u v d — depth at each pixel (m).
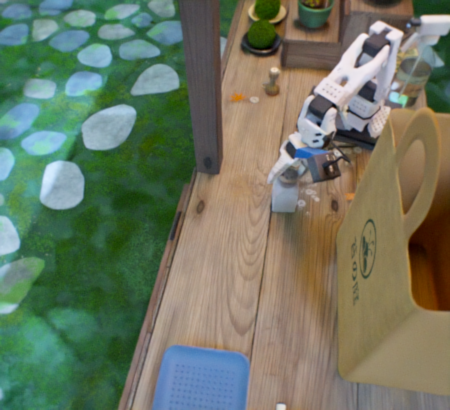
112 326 1.540
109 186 1.914
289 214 0.816
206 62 0.643
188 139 2.083
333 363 0.653
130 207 1.849
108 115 2.189
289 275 0.741
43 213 1.839
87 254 1.716
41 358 1.478
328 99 0.661
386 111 0.888
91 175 1.960
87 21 2.709
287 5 1.251
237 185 0.860
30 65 2.454
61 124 2.162
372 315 0.502
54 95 2.295
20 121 2.180
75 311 1.574
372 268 0.525
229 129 0.954
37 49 2.544
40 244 1.748
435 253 0.728
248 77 1.060
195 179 0.889
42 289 1.627
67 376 1.441
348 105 0.826
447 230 0.694
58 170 1.972
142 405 0.623
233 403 0.619
